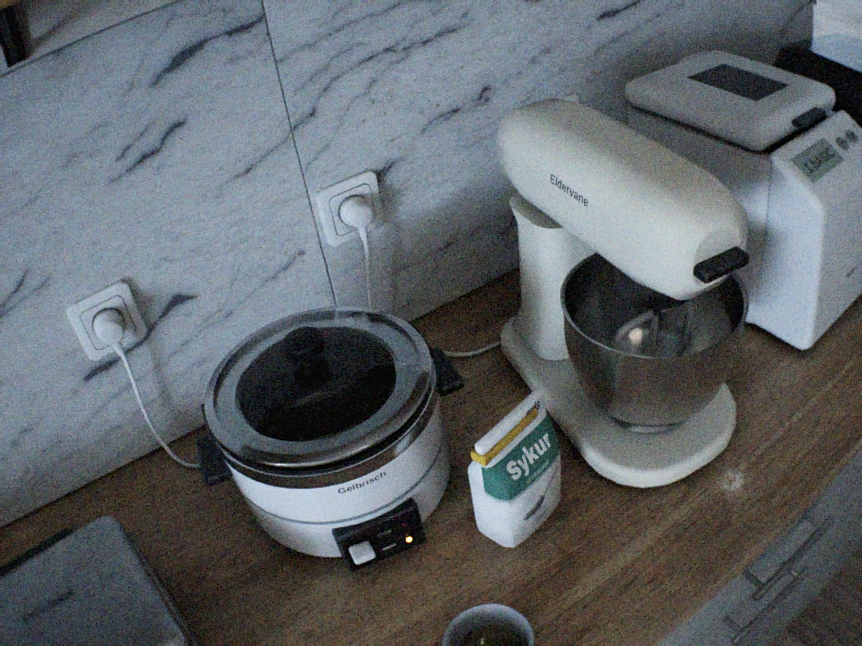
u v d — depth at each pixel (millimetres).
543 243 846
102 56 672
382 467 678
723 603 812
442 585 728
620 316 876
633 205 636
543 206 782
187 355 906
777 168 799
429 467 738
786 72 932
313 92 833
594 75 1056
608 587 693
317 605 726
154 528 834
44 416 822
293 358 700
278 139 838
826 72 971
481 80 953
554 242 836
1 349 751
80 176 722
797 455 776
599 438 812
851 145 844
